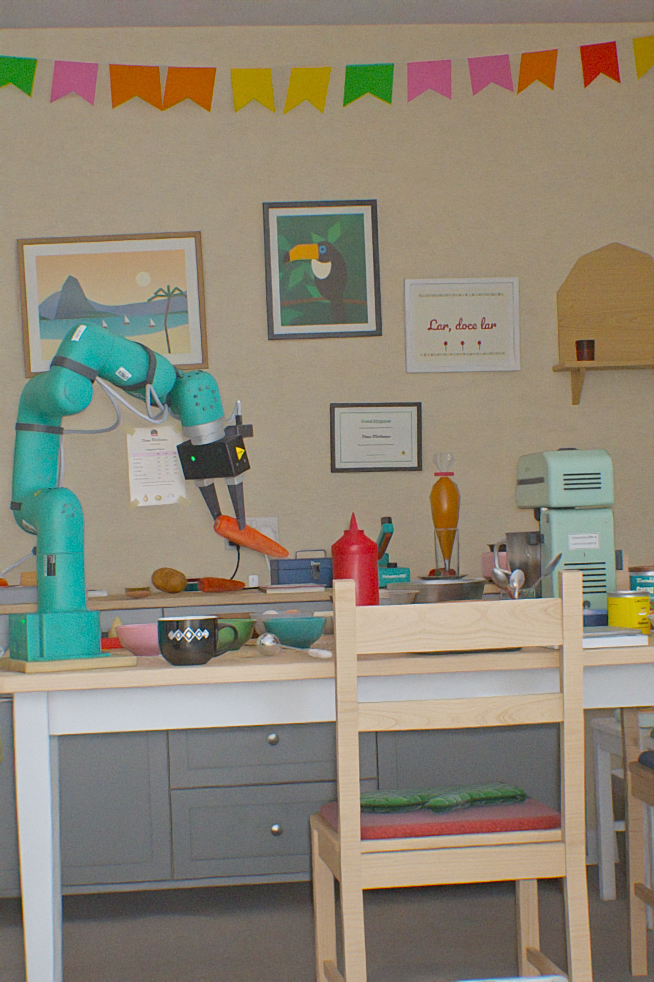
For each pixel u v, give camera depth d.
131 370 3.462
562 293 5.664
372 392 5.610
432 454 5.626
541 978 3.118
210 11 5.408
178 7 5.354
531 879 3.703
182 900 5.349
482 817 3.401
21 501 3.473
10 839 5.035
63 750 5.053
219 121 5.574
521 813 3.430
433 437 5.627
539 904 5.112
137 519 5.531
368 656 3.399
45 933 3.295
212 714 3.344
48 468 3.517
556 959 4.479
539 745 5.189
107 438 5.526
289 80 5.585
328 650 3.593
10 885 5.028
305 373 5.590
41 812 3.293
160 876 5.070
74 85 5.510
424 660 3.330
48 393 3.409
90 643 3.385
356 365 5.606
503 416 5.650
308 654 3.506
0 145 5.506
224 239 5.571
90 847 5.057
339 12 5.471
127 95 5.511
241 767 5.098
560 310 5.662
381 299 5.617
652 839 4.699
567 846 3.346
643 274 5.691
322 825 3.530
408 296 5.595
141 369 3.467
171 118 5.559
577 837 3.347
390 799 3.485
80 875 5.048
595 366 5.530
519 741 5.184
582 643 3.316
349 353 5.604
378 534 5.605
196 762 5.090
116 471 5.527
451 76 5.649
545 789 5.189
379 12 5.487
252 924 4.995
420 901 5.211
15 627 3.404
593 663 3.362
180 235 5.524
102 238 5.500
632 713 4.290
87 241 5.498
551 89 5.681
